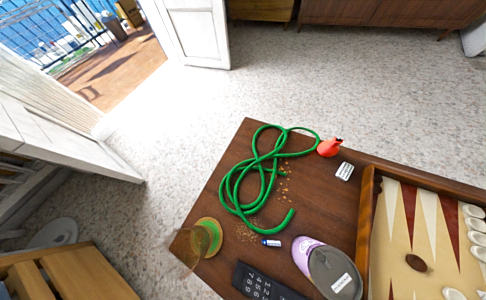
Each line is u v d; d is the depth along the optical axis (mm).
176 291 616
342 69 1134
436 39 1142
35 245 771
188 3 993
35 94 821
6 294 426
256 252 314
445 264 264
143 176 917
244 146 451
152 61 1652
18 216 859
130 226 776
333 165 383
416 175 345
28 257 532
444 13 996
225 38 1097
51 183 933
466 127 782
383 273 268
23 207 863
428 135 789
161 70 1518
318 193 355
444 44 1103
